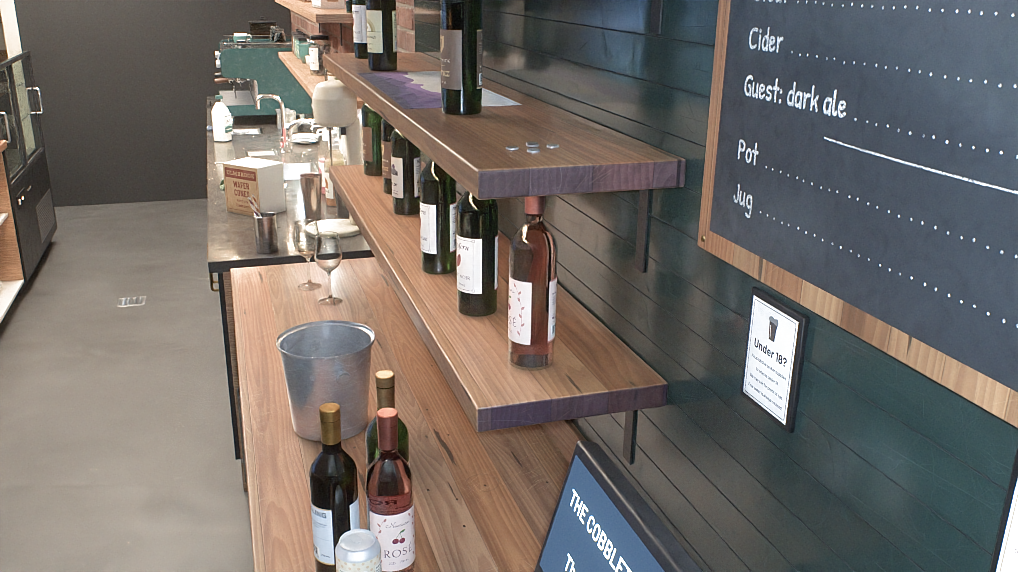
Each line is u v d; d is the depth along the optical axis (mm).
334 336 1947
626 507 927
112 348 4550
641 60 1346
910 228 813
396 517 1352
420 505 1632
